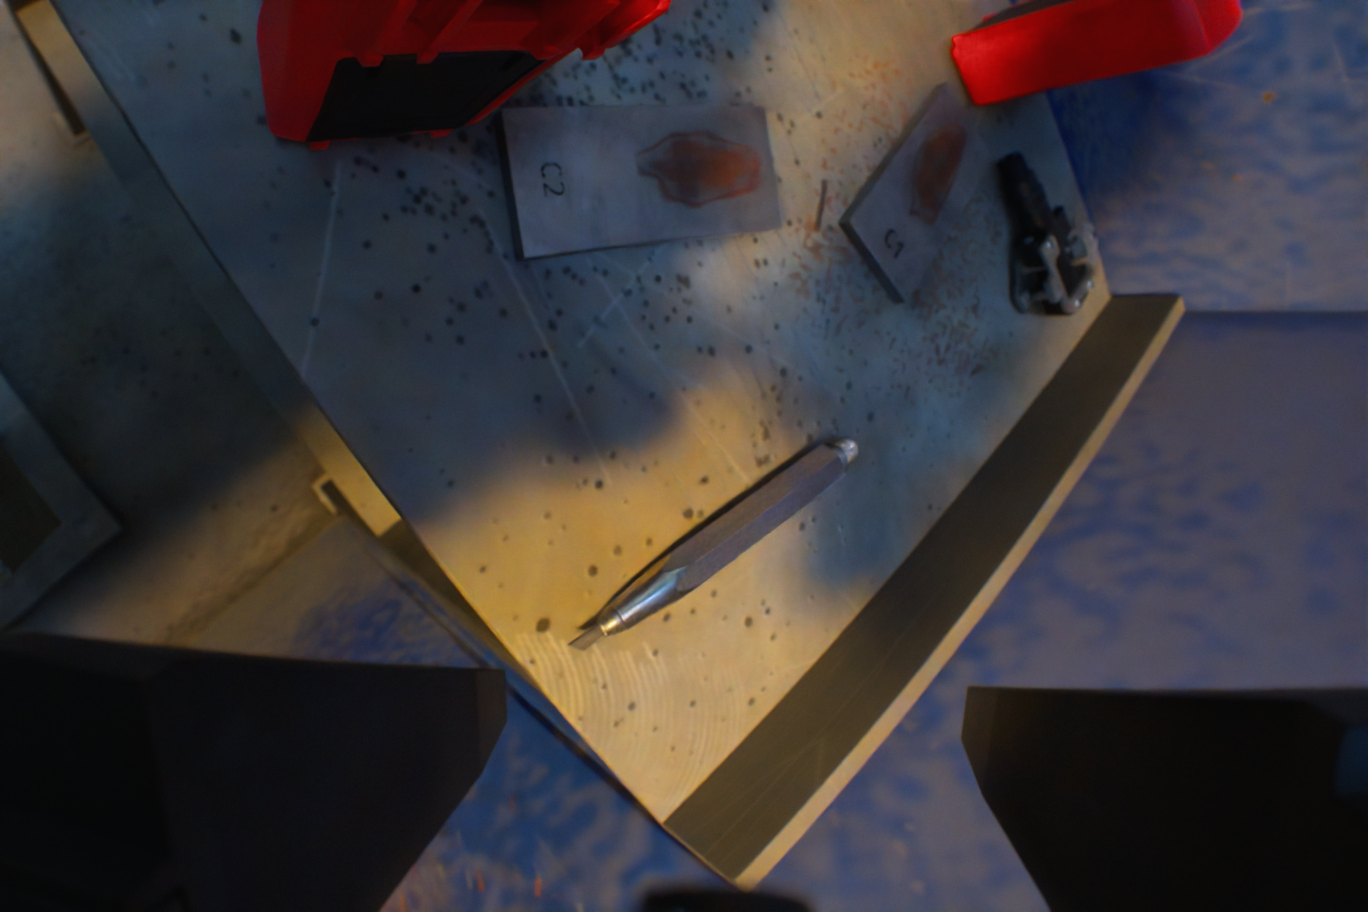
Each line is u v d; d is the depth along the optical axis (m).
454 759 0.111
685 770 0.311
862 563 0.353
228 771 0.066
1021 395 0.411
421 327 0.236
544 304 0.257
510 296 0.250
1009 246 0.393
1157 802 0.069
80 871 0.053
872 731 0.296
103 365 0.851
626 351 0.275
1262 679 0.237
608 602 0.283
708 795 0.308
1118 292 0.469
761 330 0.307
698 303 0.289
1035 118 0.400
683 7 0.271
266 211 0.206
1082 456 0.363
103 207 0.825
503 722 0.132
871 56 0.325
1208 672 0.253
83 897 0.051
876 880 0.262
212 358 0.926
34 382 0.806
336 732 0.083
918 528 0.372
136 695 0.056
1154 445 0.368
